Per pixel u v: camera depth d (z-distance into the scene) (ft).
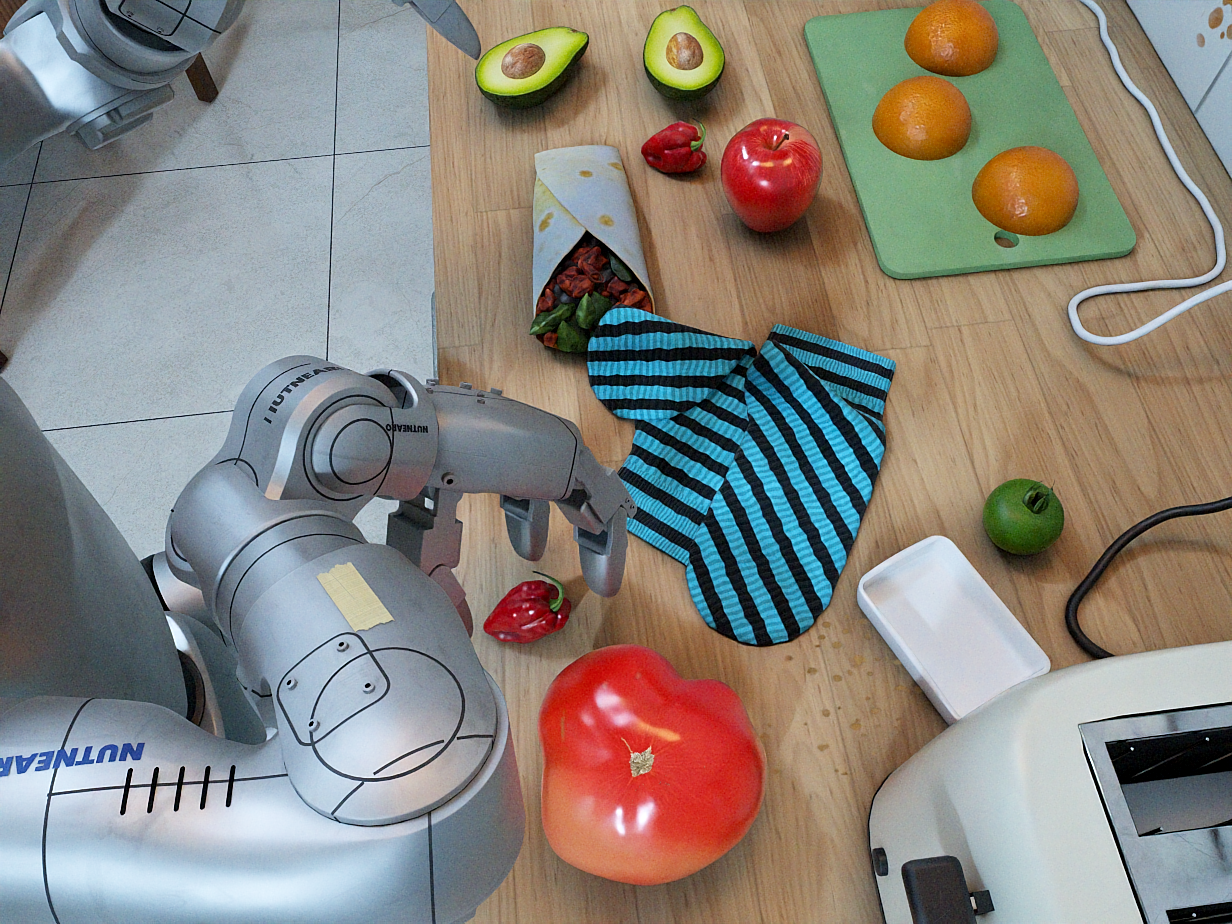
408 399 1.380
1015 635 1.822
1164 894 1.072
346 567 1.040
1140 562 1.944
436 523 1.441
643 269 2.202
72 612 1.359
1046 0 2.809
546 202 2.286
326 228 6.161
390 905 0.838
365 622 0.973
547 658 1.865
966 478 2.044
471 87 2.664
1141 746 1.204
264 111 6.702
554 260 2.188
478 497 2.039
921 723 1.793
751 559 1.940
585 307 2.141
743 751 1.511
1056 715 1.174
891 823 1.517
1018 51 2.663
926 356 2.199
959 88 2.594
